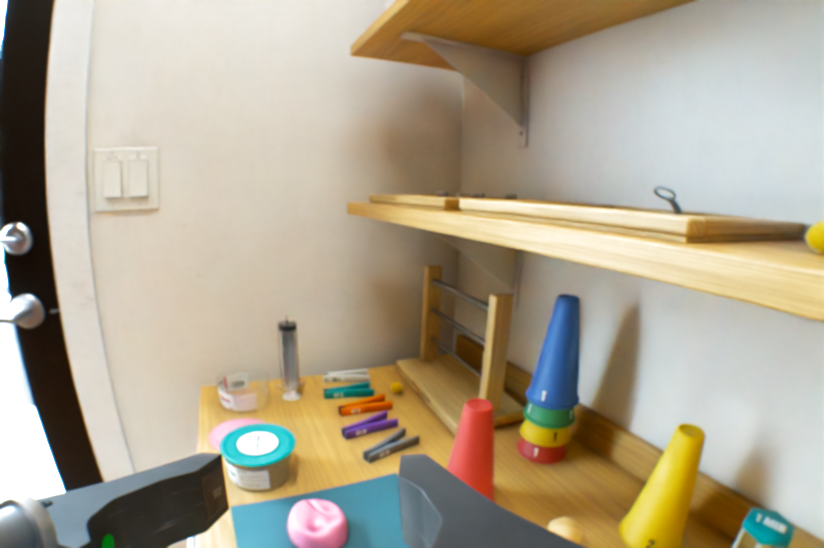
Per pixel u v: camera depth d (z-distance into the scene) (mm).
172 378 722
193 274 706
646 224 221
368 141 779
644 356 469
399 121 794
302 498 433
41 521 64
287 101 710
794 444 282
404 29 546
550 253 276
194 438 756
